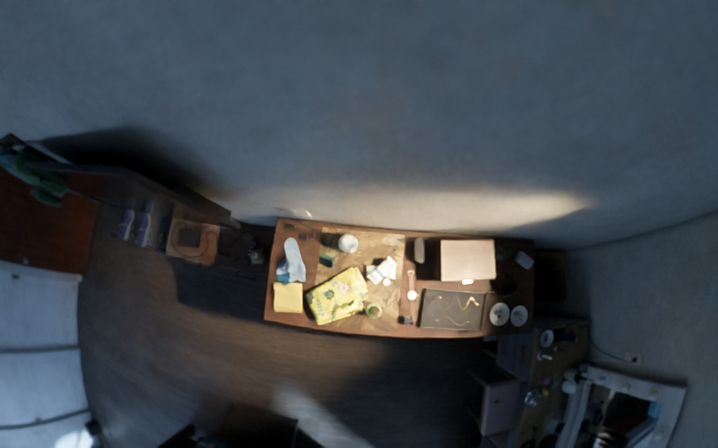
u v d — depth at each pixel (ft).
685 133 0.614
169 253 4.394
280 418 4.831
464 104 0.932
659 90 0.509
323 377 5.293
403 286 3.395
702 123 0.487
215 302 5.644
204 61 0.743
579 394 2.980
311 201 2.599
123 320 5.074
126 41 0.540
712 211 1.303
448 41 0.651
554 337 3.456
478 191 1.856
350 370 5.389
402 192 2.058
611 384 2.373
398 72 0.812
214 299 5.665
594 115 0.794
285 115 1.118
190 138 1.356
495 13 0.519
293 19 0.606
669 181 1.081
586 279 3.997
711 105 0.370
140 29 0.514
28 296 2.384
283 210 3.111
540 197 1.818
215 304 5.629
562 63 0.613
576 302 4.143
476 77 0.778
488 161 1.371
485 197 1.970
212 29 0.604
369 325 3.213
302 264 3.380
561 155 1.161
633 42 0.408
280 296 3.235
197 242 4.411
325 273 3.393
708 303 1.138
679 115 0.548
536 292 5.382
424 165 1.527
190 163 1.782
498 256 3.551
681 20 0.219
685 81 0.390
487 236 3.657
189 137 1.343
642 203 1.576
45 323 2.902
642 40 0.381
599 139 0.935
